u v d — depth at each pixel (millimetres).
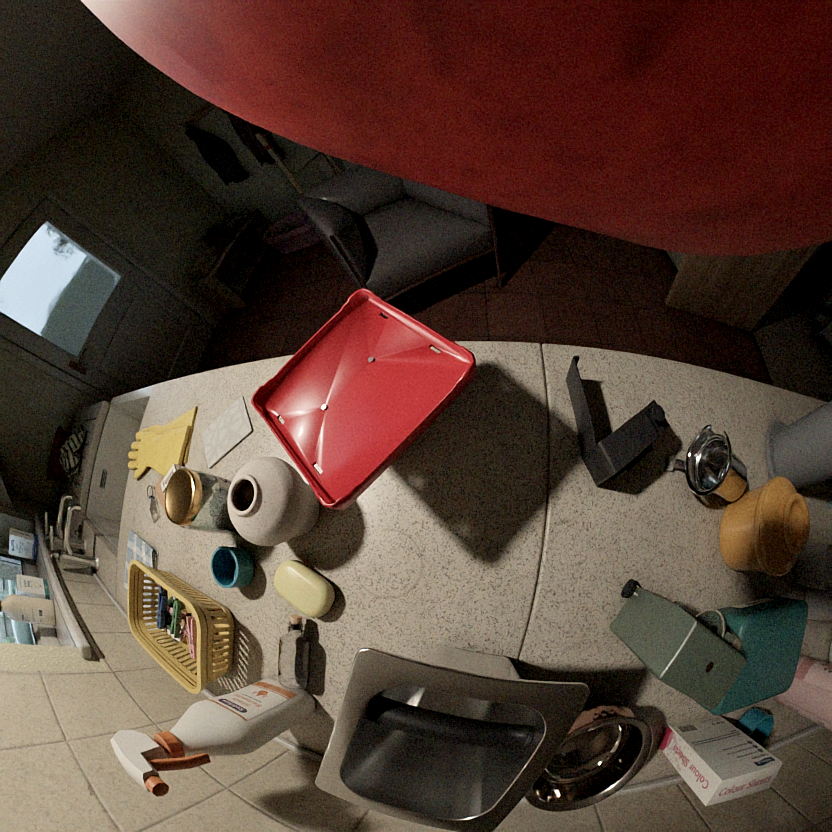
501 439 319
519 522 287
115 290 1323
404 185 1111
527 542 277
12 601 241
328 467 236
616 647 191
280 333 1882
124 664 312
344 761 139
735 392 170
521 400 321
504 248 1434
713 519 168
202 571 429
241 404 487
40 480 978
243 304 2159
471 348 363
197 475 347
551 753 90
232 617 379
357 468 226
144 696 260
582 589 235
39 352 893
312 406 258
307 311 1848
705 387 204
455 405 351
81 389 1236
